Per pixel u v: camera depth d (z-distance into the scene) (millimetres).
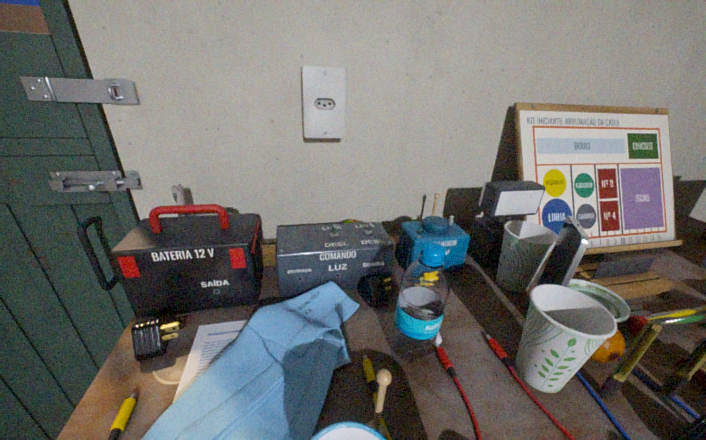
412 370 356
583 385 349
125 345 367
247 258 400
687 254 649
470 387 339
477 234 573
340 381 338
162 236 393
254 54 478
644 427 308
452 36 533
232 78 487
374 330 409
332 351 350
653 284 504
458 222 735
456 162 655
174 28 441
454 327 421
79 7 408
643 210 660
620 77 649
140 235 392
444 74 561
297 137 554
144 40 440
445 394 330
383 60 526
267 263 527
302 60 498
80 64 437
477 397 329
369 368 343
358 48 508
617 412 321
